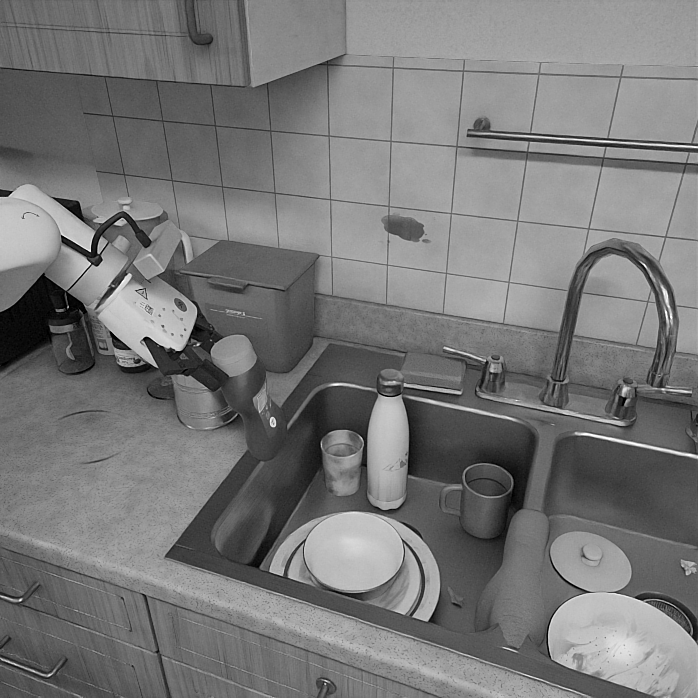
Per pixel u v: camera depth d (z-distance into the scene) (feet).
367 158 3.544
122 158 4.113
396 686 2.422
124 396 3.665
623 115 3.016
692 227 3.150
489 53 3.106
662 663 2.807
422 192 3.530
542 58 3.039
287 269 3.661
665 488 3.343
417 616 3.028
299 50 2.829
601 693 2.186
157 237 2.411
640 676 2.821
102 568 2.678
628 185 3.155
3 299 2.209
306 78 3.446
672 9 2.787
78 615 3.034
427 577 3.219
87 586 2.864
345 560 3.305
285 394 3.672
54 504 2.955
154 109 3.859
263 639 2.586
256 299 3.596
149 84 3.790
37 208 2.115
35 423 3.462
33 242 2.044
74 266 2.374
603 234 3.308
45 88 4.088
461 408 3.547
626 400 3.326
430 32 3.151
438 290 3.791
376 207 3.668
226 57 2.442
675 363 3.470
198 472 3.125
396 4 3.143
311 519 3.636
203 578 2.598
